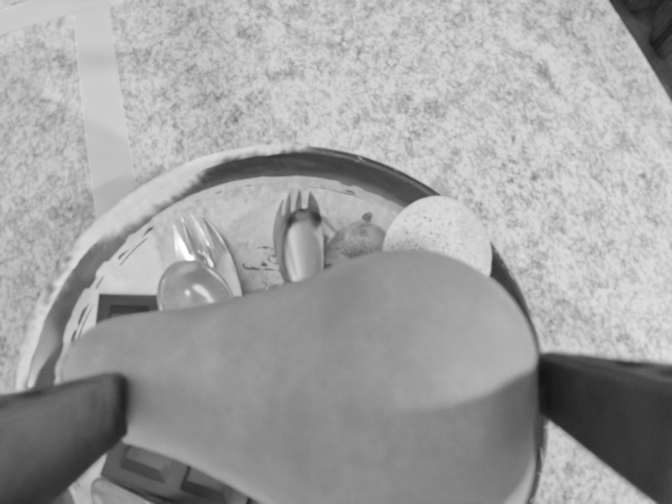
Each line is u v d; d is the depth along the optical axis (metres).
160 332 0.106
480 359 0.078
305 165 0.294
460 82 0.369
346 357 0.079
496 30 0.386
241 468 0.090
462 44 0.381
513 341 0.087
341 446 0.076
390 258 0.096
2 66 0.375
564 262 0.325
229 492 0.202
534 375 0.089
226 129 0.355
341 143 0.352
